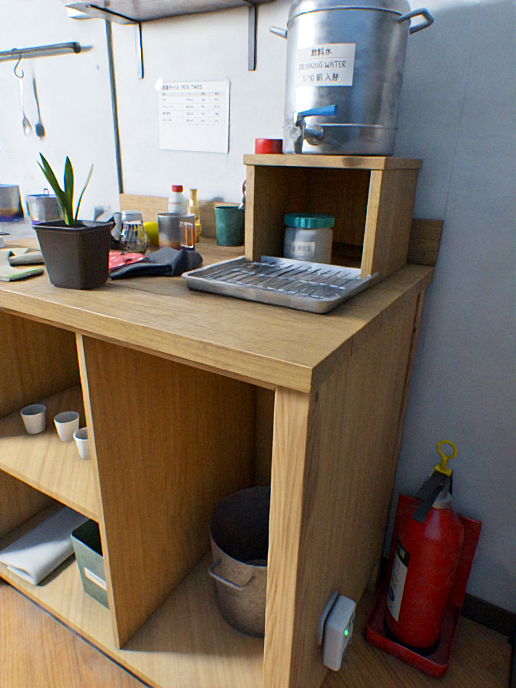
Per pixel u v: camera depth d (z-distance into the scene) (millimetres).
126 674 1016
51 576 1127
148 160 1246
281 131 1035
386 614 1107
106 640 982
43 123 1386
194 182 1193
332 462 661
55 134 1375
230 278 742
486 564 1099
